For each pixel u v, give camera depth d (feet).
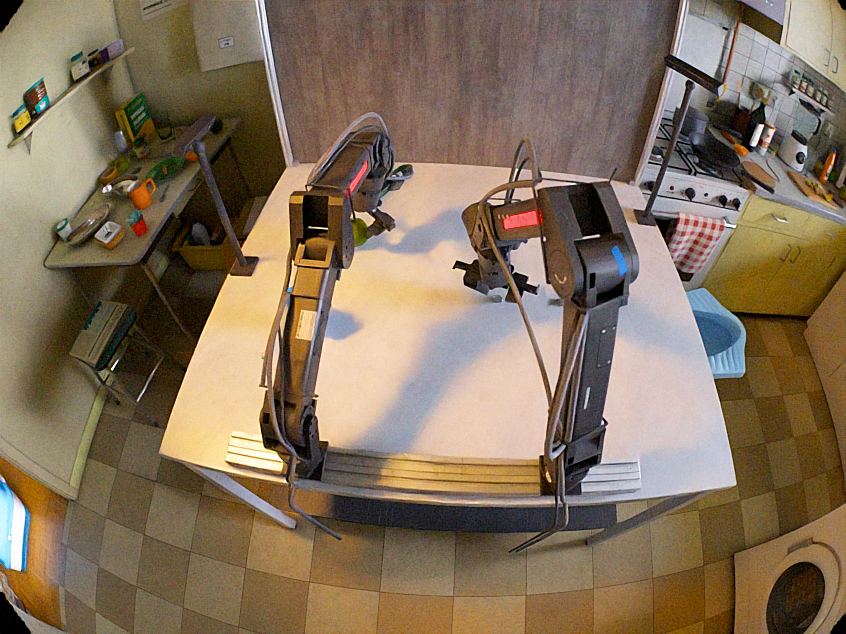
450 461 2.100
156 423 4.984
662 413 2.329
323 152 3.959
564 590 3.824
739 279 5.340
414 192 3.693
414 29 2.915
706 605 3.369
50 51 2.712
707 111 4.987
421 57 3.125
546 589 3.852
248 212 5.609
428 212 3.509
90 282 4.883
